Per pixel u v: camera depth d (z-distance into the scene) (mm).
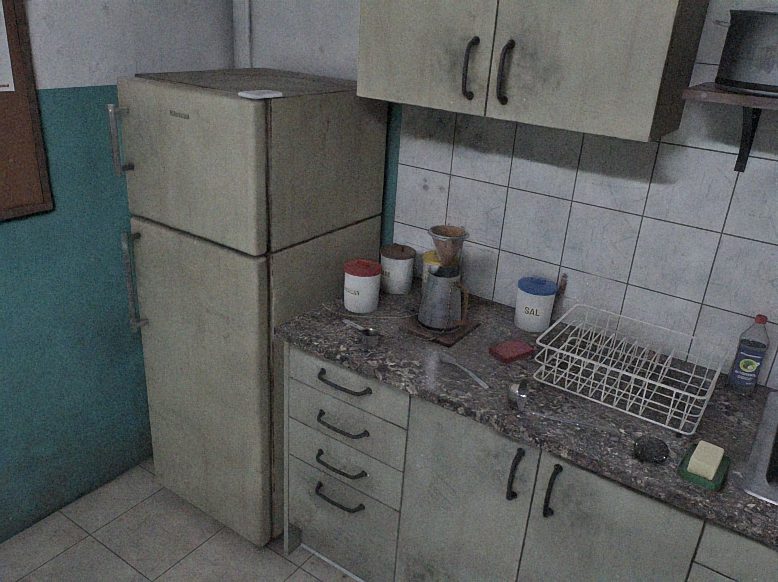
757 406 1641
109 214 2200
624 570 1493
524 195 1961
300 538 2270
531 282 1931
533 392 1633
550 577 1620
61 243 2086
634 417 1560
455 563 1792
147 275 2096
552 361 1785
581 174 1846
